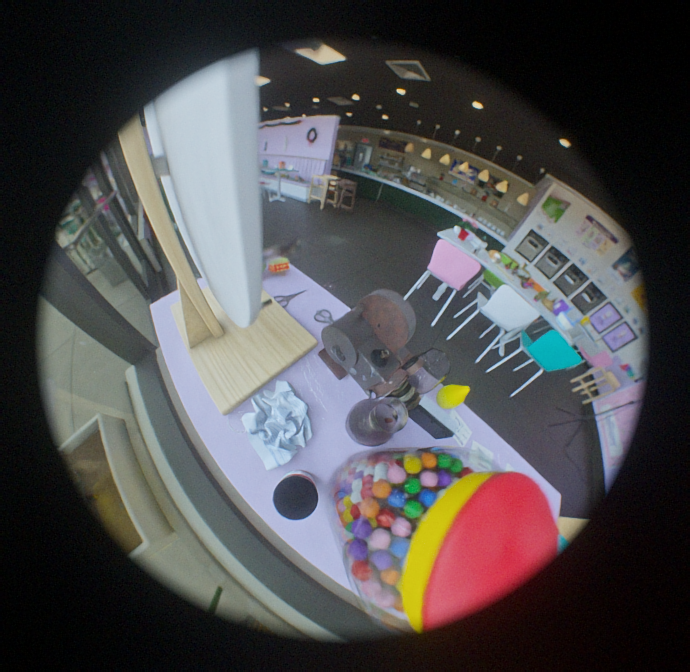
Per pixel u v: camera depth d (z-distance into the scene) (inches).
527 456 39.74
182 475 13.70
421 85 50.20
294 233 93.23
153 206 4.59
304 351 14.84
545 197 79.40
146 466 13.04
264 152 151.00
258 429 11.11
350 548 3.81
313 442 11.71
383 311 9.87
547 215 85.56
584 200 54.13
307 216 115.56
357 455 10.16
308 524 8.22
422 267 98.73
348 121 176.83
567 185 58.25
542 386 62.49
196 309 10.91
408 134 153.22
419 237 138.52
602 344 78.57
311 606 7.99
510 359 67.88
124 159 54.69
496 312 46.87
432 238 149.21
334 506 6.38
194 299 9.62
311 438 11.86
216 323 12.47
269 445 10.04
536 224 97.11
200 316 11.56
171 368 12.01
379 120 143.39
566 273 94.72
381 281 78.20
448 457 5.96
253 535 12.15
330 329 10.78
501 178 126.71
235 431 10.86
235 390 11.57
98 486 7.94
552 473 35.66
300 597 8.55
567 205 68.02
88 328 10.94
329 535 7.96
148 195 4.12
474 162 134.95
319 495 9.55
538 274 114.88
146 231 53.81
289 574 10.15
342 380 15.14
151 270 51.64
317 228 103.09
